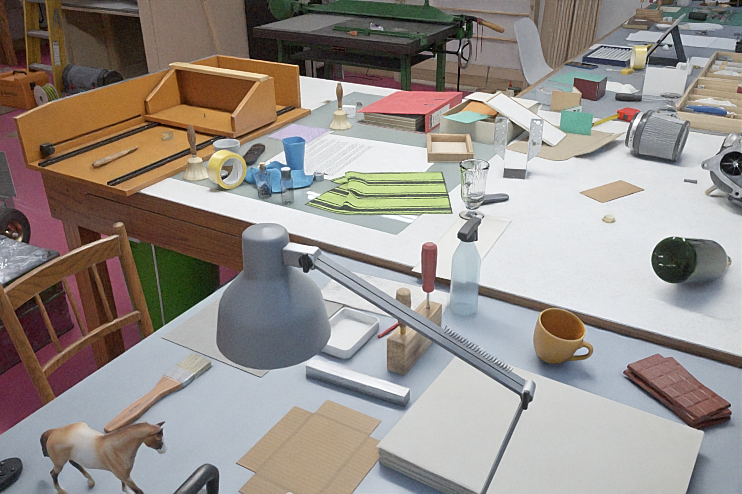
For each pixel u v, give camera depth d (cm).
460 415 113.2
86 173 208.7
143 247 244.6
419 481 105.5
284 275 72.1
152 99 250.4
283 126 253.2
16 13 783.1
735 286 150.2
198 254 198.2
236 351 72.2
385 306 69.3
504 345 136.2
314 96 288.2
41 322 278.2
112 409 120.8
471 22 459.7
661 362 126.5
